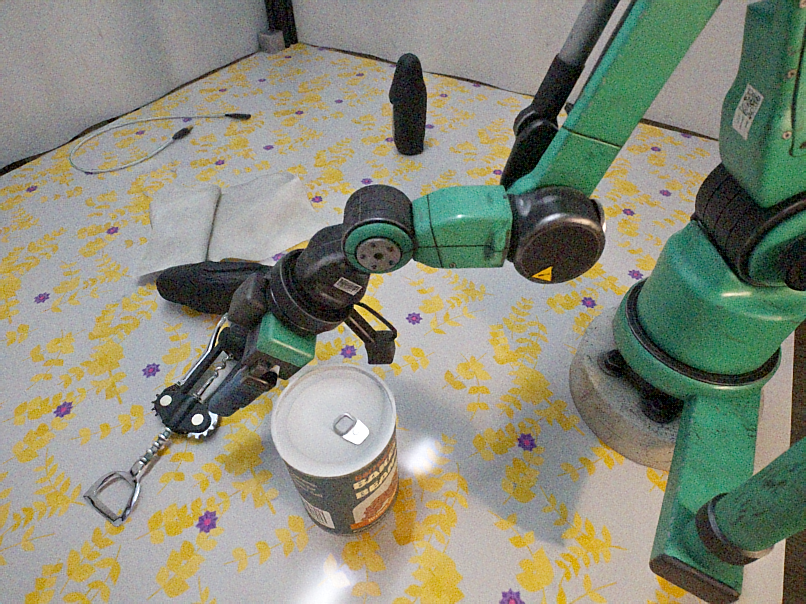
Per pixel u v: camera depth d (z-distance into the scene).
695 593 0.256
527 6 0.750
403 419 0.408
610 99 0.227
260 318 0.314
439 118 0.784
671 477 0.296
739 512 0.213
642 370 0.341
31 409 0.416
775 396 0.424
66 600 0.316
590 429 0.400
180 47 0.855
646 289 0.341
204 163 0.694
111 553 0.336
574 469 0.377
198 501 0.361
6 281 0.528
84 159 0.706
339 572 0.328
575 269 0.267
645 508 0.355
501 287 0.516
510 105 0.816
